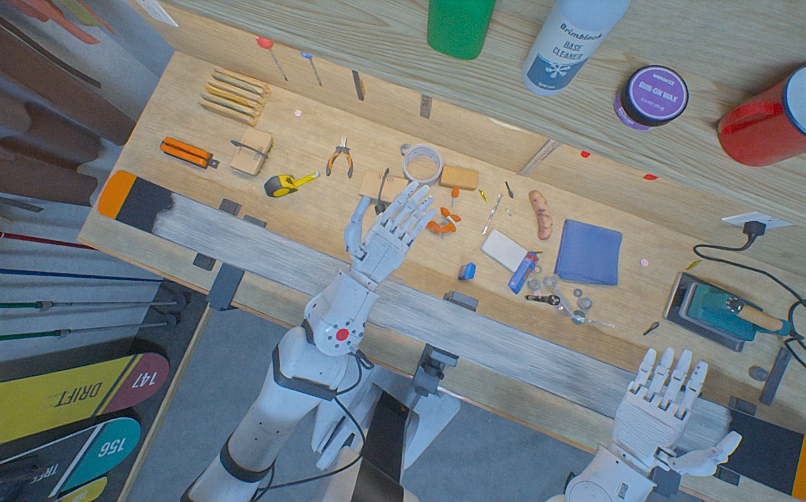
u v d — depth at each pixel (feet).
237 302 2.839
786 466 2.143
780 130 1.150
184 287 5.493
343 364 1.669
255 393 5.552
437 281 2.834
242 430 1.633
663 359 1.662
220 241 2.396
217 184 2.988
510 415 2.677
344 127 3.044
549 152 2.219
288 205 2.950
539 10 1.395
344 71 2.415
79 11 2.719
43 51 2.947
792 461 2.150
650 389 1.664
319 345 1.548
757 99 1.224
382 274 1.741
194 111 3.091
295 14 1.482
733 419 2.172
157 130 3.071
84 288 4.480
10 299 3.689
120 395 4.965
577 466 5.313
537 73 1.303
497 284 2.822
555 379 2.226
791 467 2.146
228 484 1.597
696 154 1.360
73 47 3.399
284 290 2.845
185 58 3.169
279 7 1.488
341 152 3.011
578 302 2.759
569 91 1.408
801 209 1.321
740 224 2.353
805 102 1.261
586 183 2.655
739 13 1.132
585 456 5.331
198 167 3.014
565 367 2.234
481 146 2.722
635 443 1.570
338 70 2.433
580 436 2.644
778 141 1.177
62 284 4.178
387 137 3.024
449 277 2.837
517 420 2.669
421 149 2.854
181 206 2.438
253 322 5.716
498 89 1.415
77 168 3.852
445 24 1.272
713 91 1.397
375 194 2.825
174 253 2.907
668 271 2.813
